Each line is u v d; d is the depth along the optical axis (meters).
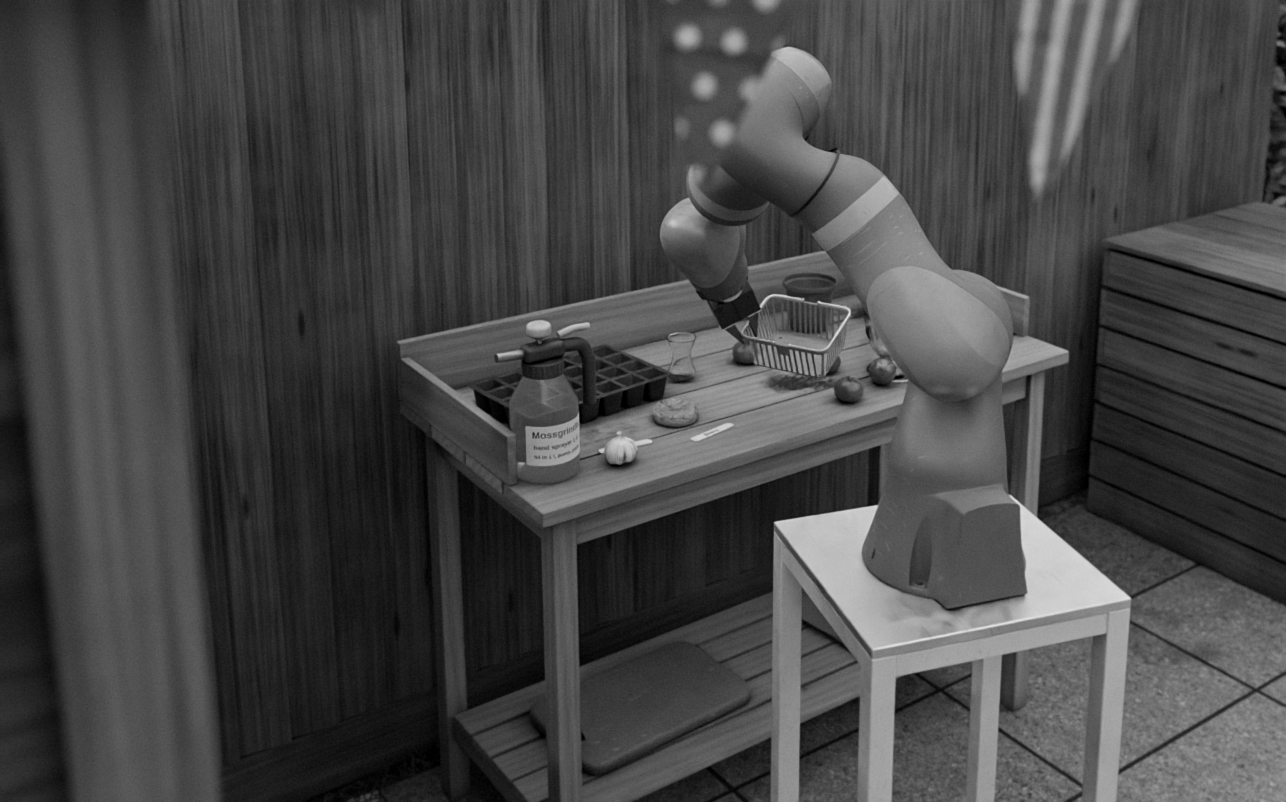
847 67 3.325
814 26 3.240
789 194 1.927
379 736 2.881
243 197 2.501
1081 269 4.001
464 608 2.940
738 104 0.723
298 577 2.704
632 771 2.595
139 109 0.558
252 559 2.639
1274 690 3.198
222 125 2.459
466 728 2.718
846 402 2.659
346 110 2.587
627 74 2.944
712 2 0.706
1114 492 3.967
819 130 3.304
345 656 2.798
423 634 2.890
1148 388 3.822
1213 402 3.656
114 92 0.552
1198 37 4.127
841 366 2.845
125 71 0.553
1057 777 2.892
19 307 0.545
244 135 2.482
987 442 1.974
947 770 2.912
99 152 0.552
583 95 2.889
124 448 0.579
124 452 0.579
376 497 2.778
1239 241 3.881
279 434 2.630
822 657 2.967
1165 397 3.778
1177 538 3.807
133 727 0.602
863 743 1.876
